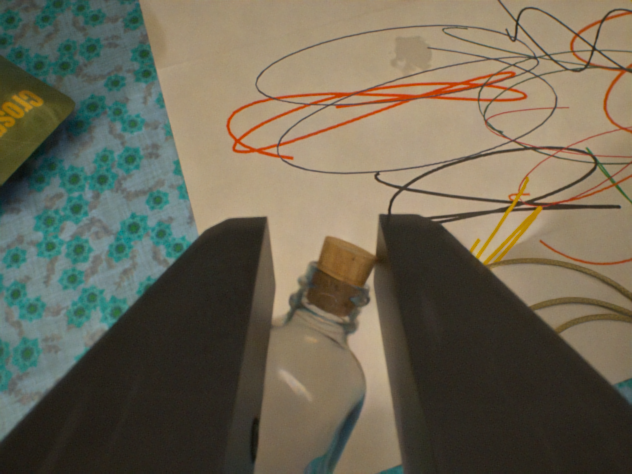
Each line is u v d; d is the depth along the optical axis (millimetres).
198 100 304
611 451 54
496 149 297
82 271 273
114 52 314
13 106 267
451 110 304
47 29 318
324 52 315
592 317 265
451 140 299
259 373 85
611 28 324
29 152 269
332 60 314
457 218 284
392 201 287
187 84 307
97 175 289
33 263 274
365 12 325
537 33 322
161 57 313
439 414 59
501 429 57
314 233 281
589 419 58
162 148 295
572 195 289
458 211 286
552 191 290
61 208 283
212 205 285
